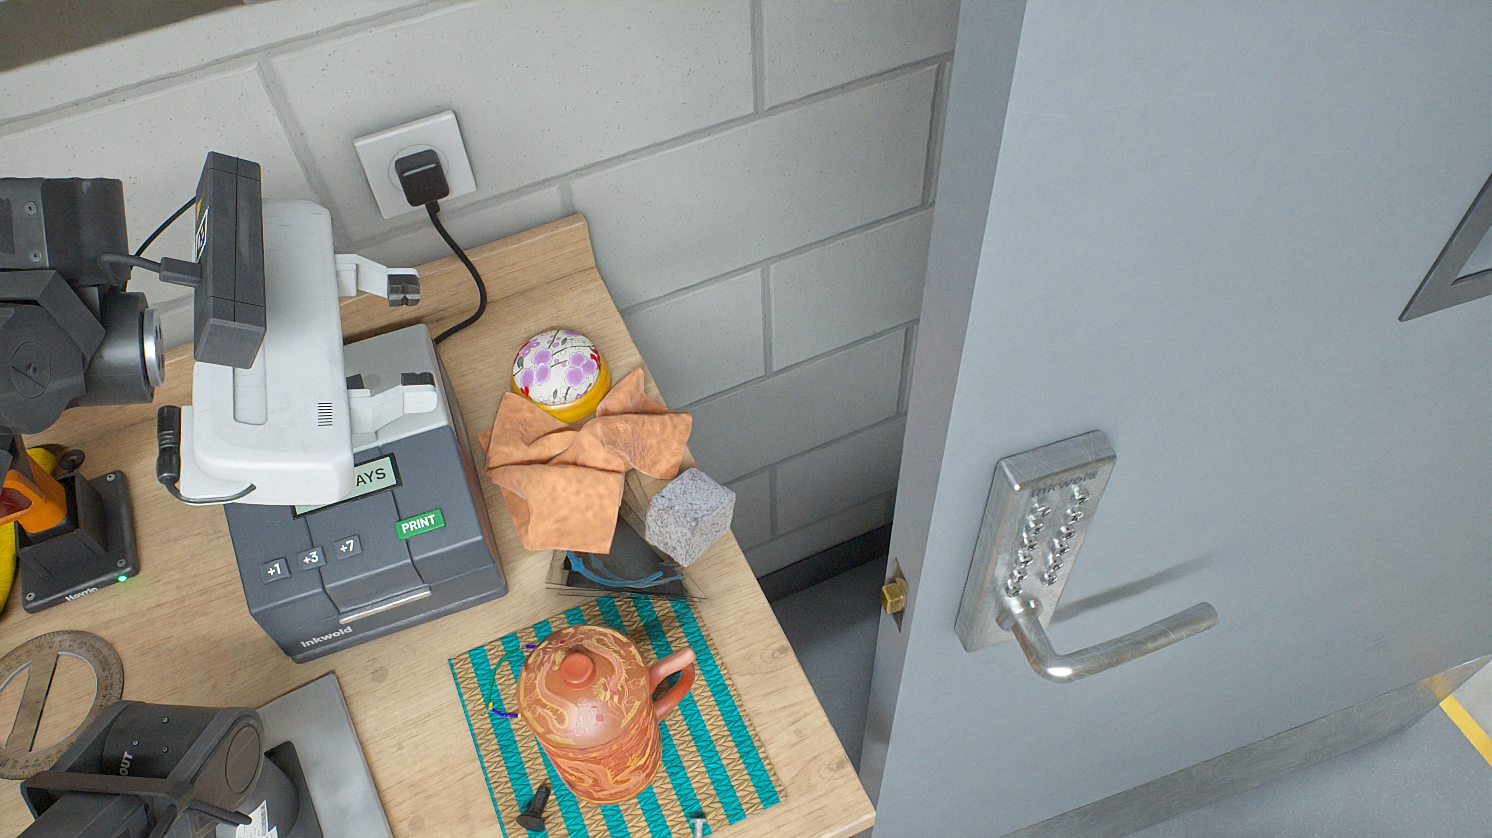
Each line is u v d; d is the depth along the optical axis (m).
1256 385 0.634
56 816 0.575
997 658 0.848
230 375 0.564
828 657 1.807
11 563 0.894
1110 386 0.581
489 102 0.926
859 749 1.715
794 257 1.237
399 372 0.849
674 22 0.944
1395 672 1.351
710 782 0.786
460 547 0.801
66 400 0.515
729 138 1.067
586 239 1.059
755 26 0.982
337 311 0.611
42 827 0.566
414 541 0.798
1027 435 0.593
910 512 0.671
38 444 0.965
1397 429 0.753
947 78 1.129
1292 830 1.620
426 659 0.852
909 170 1.210
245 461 0.536
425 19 0.848
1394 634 1.200
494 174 0.983
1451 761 1.670
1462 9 0.438
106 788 0.595
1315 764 1.675
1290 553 0.879
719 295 1.232
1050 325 0.519
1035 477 0.594
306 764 0.796
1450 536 0.986
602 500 0.898
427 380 0.606
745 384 1.377
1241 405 0.648
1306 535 0.859
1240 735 1.339
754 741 0.803
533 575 0.892
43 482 0.854
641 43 0.946
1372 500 0.846
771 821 0.772
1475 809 1.626
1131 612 0.865
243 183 0.570
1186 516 0.751
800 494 1.640
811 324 1.342
